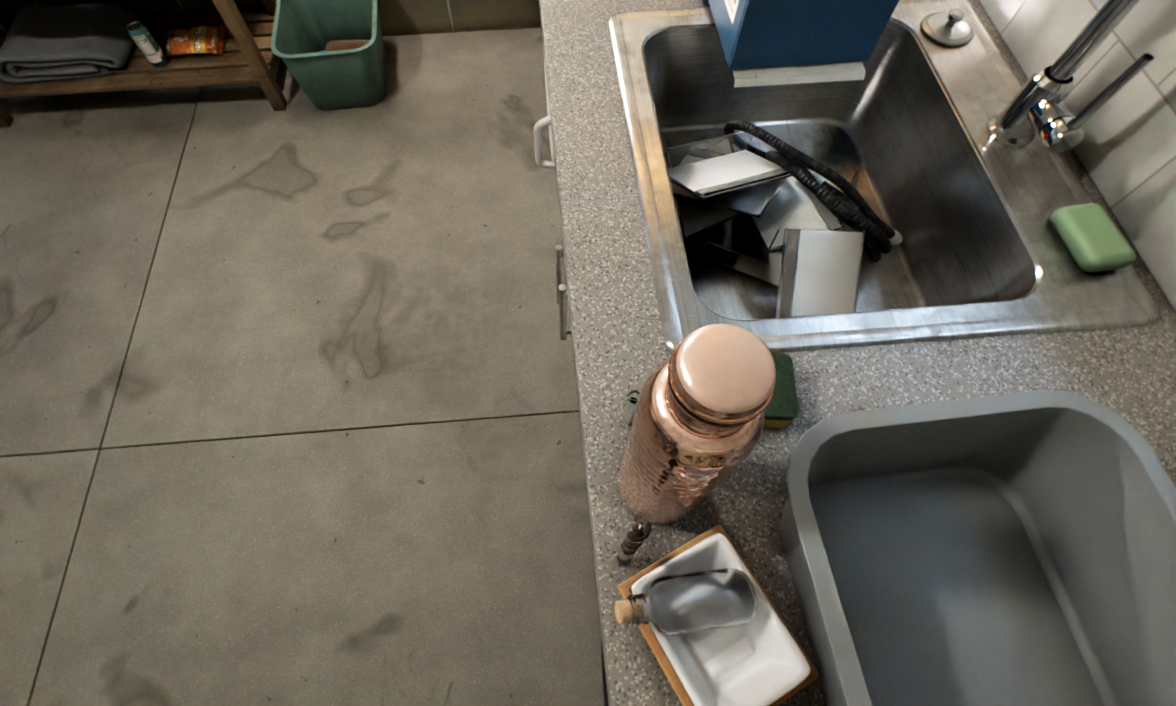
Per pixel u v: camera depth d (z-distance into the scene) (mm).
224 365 1587
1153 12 608
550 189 1857
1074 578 475
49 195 1855
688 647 453
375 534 1388
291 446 1485
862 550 501
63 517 1409
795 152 748
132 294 1689
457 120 1994
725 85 901
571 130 730
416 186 1865
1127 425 436
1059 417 452
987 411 441
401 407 1531
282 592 1332
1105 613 453
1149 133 621
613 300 619
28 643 1288
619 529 515
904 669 461
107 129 1983
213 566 1357
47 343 1619
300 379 1567
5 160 1922
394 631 1295
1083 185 686
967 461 522
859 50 751
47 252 1757
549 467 1458
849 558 498
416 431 1501
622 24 816
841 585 489
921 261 812
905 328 599
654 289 625
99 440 1494
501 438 1492
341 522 1400
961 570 494
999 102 745
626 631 479
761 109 945
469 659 1270
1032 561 497
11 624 1305
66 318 1655
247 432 1502
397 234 1781
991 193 691
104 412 1528
